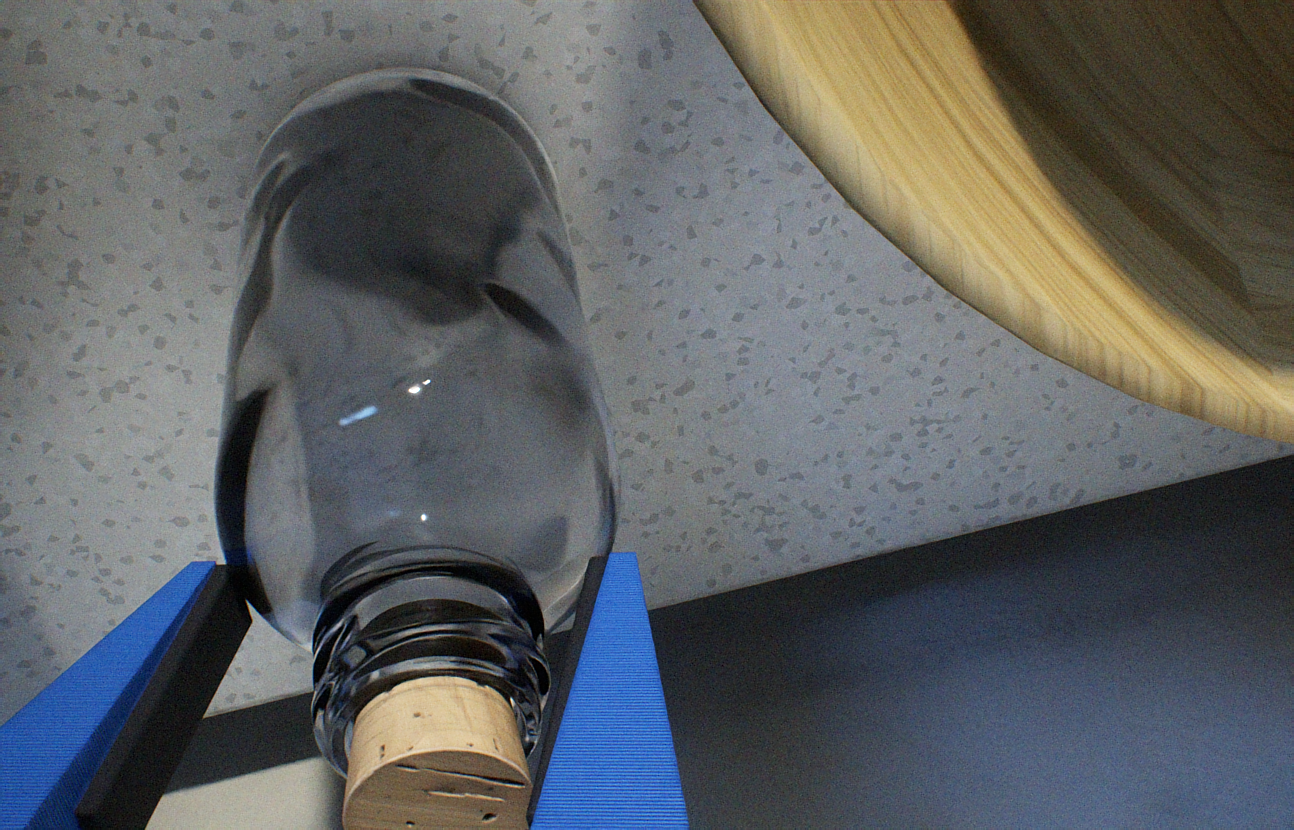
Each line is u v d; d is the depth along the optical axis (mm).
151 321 205
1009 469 245
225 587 145
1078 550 274
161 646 136
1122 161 159
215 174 194
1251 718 240
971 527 252
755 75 118
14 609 231
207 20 182
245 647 243
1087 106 161
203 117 189
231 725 278
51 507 221
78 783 122
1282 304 157
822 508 244
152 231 197
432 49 188
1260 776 231
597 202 205
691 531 243
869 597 274
